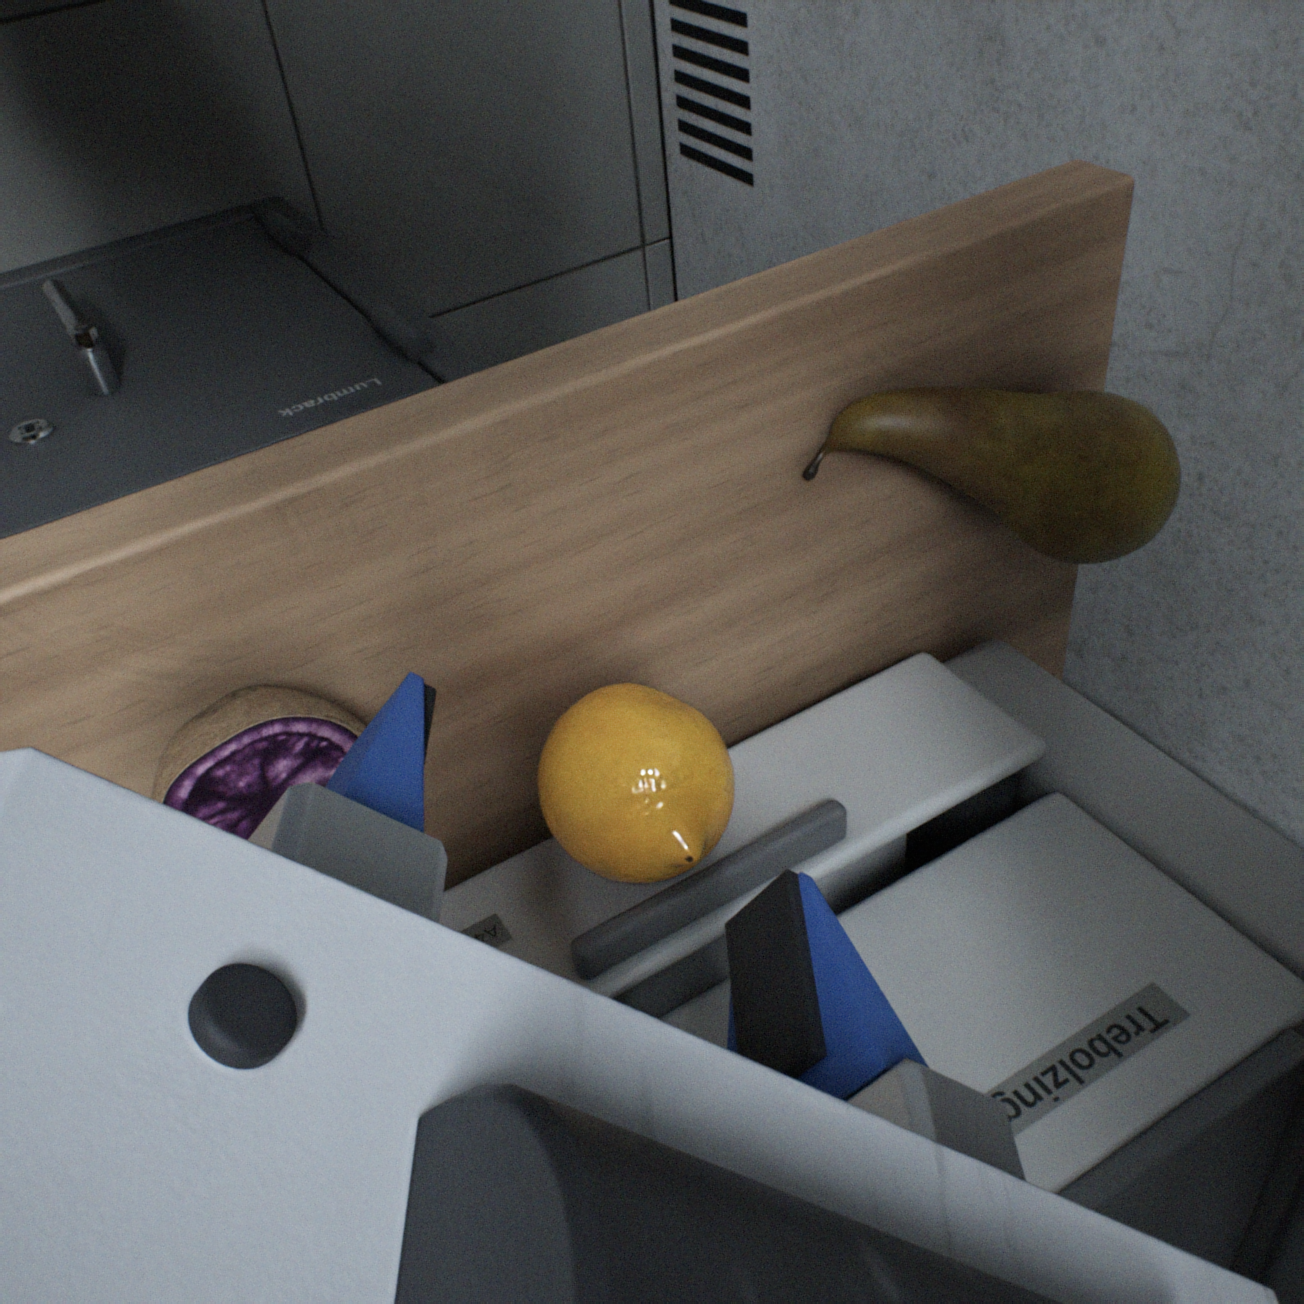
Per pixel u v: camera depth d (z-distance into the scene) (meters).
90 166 0.973
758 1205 0.069
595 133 1.171
